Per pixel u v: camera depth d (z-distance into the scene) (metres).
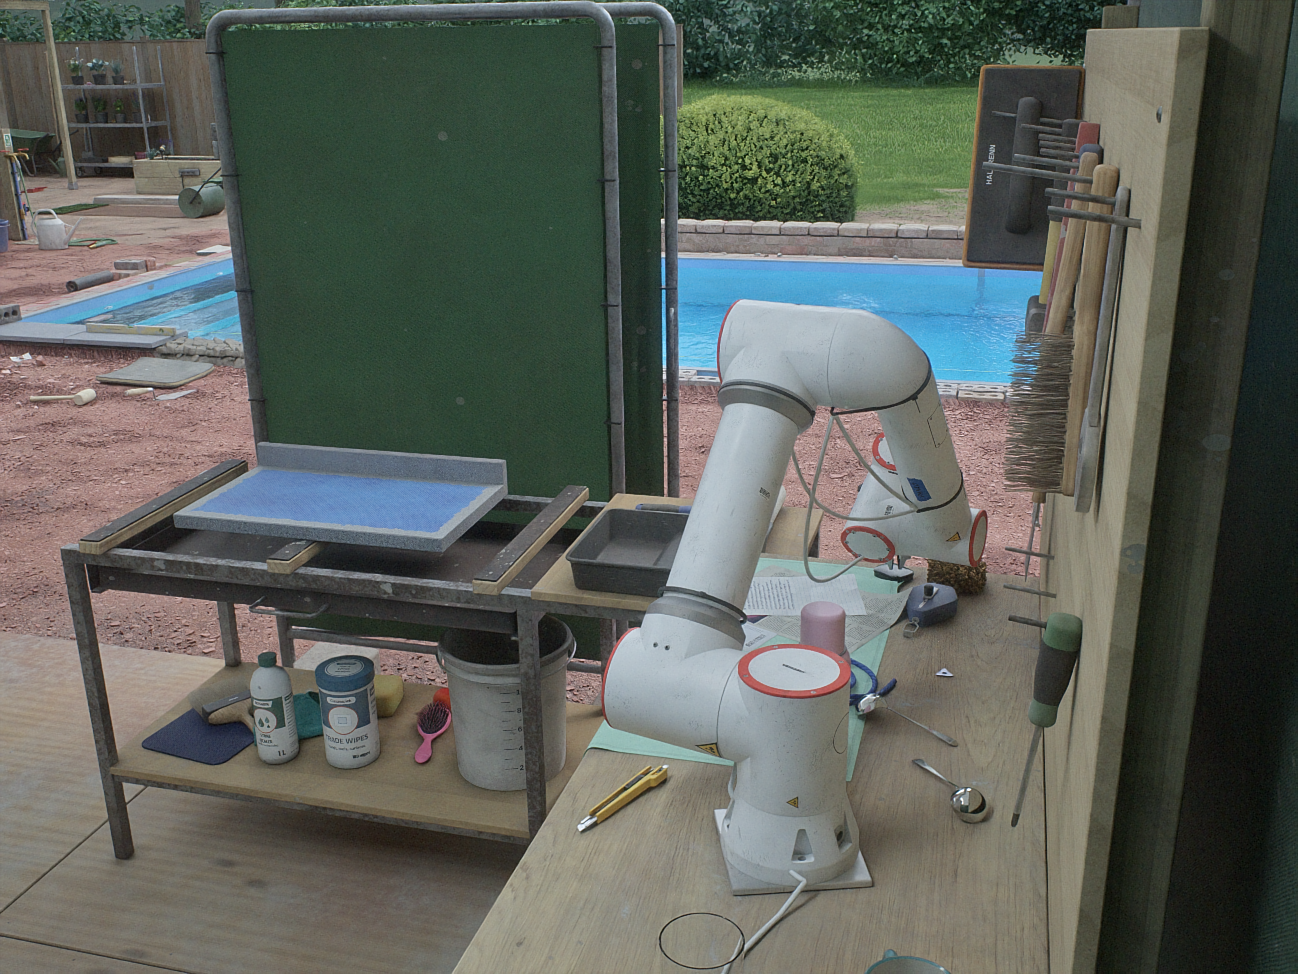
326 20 2.912
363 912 2.697
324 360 3.207
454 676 2.601
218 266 10.529
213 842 2.942
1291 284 1.011
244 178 3.104
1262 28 0.736
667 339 3.176
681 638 1.377
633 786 1.502
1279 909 0.896
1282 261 1.055
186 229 12.770
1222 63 0.747
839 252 10.392
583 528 3.162
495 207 2.955
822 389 1.470
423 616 2.497
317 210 3.079
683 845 1.416
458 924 2.655
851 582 2.076
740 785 1.358
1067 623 1.080
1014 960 1.232
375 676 3.061
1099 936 0.933
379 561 2.807
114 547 2.756
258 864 2.861
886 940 1.262
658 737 1.388
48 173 18.740
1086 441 0.995
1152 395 0.800
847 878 1.341
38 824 3.023
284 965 2.546
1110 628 0.856
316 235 3.101
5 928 2.667
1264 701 0.989
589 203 2.892
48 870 2.856
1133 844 0.921
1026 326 1.628
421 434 3.200
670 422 3.243
